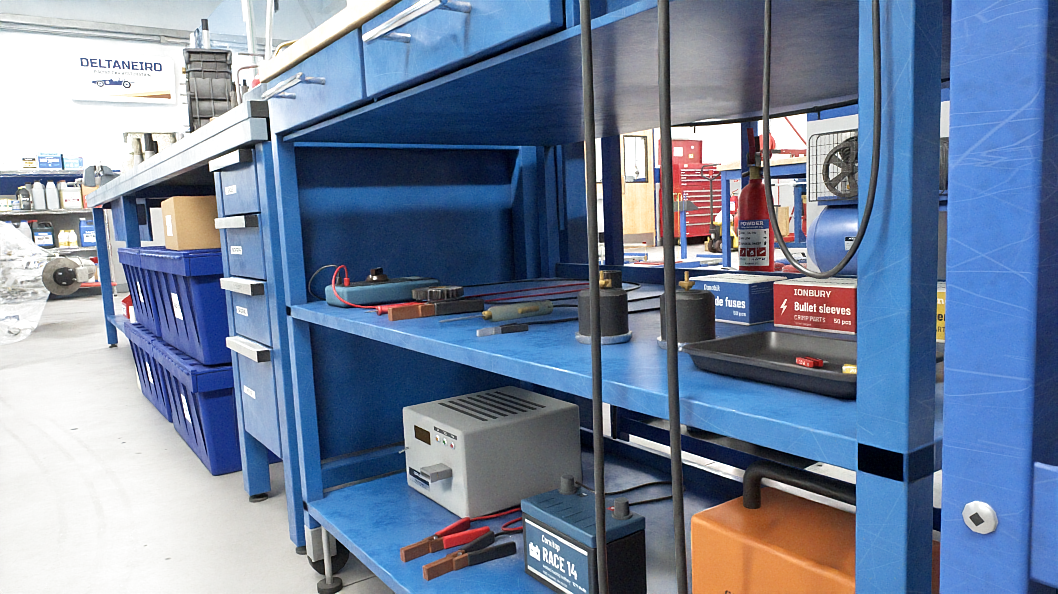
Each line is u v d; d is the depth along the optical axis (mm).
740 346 648
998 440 261
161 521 1635
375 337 971
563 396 1614
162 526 1607
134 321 2957
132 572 1395
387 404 1561
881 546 411
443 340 823
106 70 7774
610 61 701
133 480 1916
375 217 1516
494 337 827
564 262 1668
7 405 2854
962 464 272
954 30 259
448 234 1616
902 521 399
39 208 7292
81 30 7736
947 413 275
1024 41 242
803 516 744
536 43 636
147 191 3061
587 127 527
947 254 270
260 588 1310
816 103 1530
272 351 1430
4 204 7117
